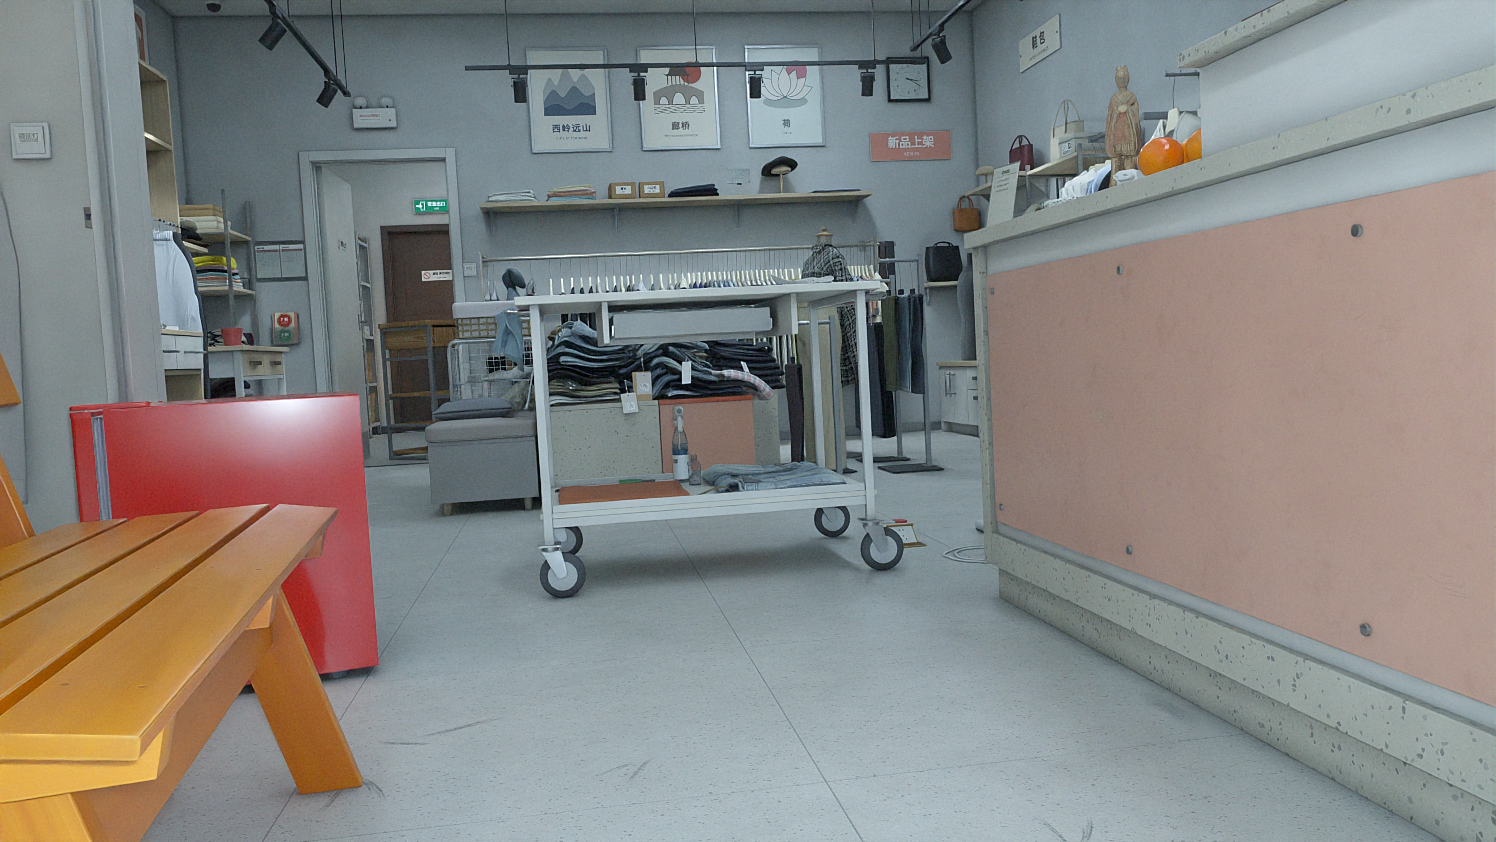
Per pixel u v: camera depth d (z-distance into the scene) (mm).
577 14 7702
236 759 1916
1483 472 1262
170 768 1110
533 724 2016
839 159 8038
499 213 7687
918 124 8116
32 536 1663
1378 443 1424
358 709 2163
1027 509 2548
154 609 1052
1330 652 1558
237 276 7146
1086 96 6470
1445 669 1336
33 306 2785
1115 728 1837
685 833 1522
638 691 2182
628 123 7793
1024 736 1822
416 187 11524
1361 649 1479
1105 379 2138
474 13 7576
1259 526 1684
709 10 7789
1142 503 2028
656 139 7821
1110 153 2162
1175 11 5500
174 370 5125
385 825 1603
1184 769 1650
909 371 5624
